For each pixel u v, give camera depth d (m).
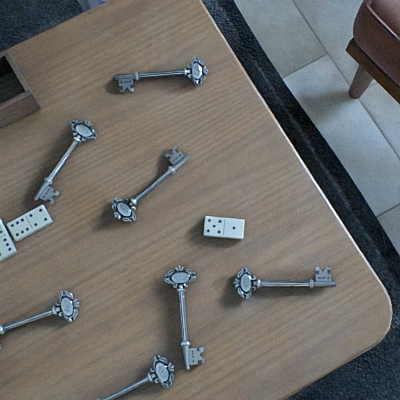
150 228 0.802
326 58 1.328
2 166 0.822
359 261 0.792
